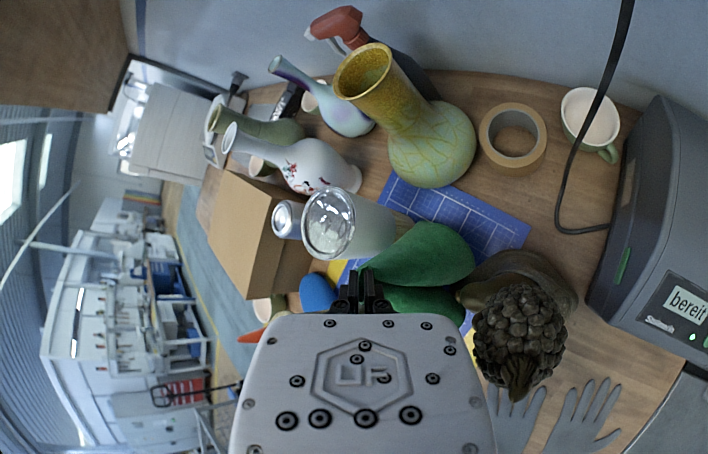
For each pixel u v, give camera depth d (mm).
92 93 383
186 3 320
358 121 446
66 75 179
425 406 66
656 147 110
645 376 136
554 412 220
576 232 257
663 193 96
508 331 100
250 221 463
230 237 519
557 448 187
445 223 388
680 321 72
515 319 100
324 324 110
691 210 69
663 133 95
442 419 60
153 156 1036
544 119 301
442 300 246
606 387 176
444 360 87
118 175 6811
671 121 79
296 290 559
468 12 243
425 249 242
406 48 399
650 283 103
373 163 496
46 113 1925
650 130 122
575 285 252
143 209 7166
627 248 146
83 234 3880
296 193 637
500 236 331
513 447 234
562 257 271
